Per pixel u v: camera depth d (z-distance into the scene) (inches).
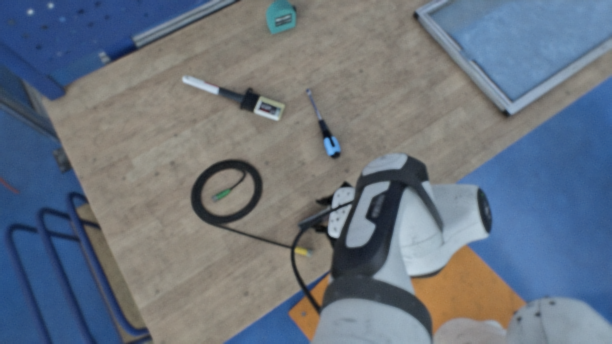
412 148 34.06
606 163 72.20
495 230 67.20
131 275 29.72
